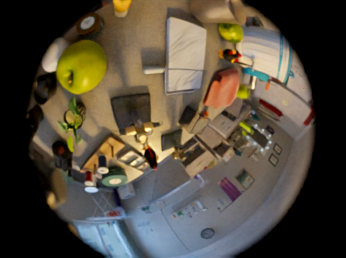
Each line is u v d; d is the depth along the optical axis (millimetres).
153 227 1231
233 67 332
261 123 1744
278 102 948
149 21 112
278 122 1385
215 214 1101
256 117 1829
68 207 469
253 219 607
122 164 331
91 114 173
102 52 84
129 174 399
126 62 155
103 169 199
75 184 1051
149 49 160
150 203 1286
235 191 1067
